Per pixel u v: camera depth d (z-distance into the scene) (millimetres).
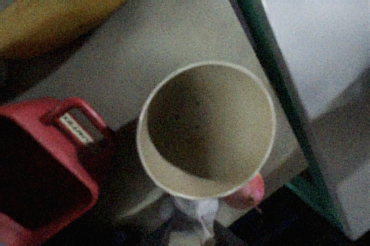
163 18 161
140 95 174
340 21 200
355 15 201
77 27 126
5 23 113
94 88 165
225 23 172
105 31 155
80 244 170
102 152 133
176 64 173
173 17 162
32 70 152
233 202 185
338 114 232
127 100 173
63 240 172
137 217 208
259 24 204
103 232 190
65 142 129
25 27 114
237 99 155
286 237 1295
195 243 234
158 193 205
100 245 176
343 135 243
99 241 179
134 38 161
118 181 192
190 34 169
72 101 119
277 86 245
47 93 158
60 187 178
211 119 190
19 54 125
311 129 231
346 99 228
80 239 174
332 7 194
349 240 1116
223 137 176
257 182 185
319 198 367
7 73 147
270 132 132
